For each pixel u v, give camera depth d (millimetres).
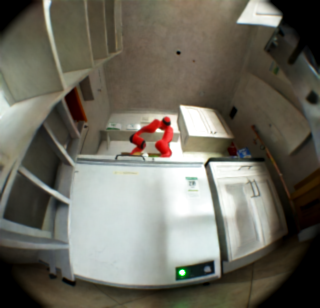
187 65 1628
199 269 420
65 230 485
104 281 372
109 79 1813
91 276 380
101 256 459
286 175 866
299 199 552
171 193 702
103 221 580
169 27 1182
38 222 538
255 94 1203
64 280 314
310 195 442
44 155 677
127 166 810
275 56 190
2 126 265
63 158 652
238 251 508
